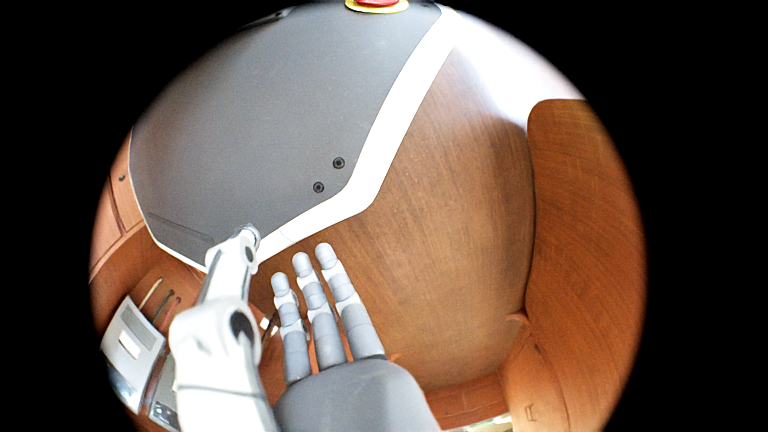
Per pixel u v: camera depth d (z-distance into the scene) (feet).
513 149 0.710
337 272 0.379
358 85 0.183
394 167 0.966
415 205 1.135
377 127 0.251
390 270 1.534
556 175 0.510
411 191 1.069
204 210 0.342
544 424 0.925
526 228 1.125
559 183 0.520
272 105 0.193
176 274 1.101
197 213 0.344
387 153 0.297
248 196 0.337
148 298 0.656
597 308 0.373
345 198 0.357
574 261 0.625
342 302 0.351
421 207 1.142
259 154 0.270
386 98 0.205
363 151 0.287
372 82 0.178
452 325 2.121
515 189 0.921
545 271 1.092
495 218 1.123
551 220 0.789
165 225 0.342
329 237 1.332
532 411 1.508
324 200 0.358
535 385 1.609
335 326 0.333
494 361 3.462
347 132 0.257
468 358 3.040
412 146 0.860
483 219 1.146
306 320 2.063
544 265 1.088
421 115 0.706
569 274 0.717
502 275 1.516
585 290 0.522
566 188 0.471
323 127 0.247
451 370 3.522
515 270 1.460
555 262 0.894
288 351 0.280
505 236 1.216
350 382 0.181
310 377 0.214
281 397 0.169
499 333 2.377
